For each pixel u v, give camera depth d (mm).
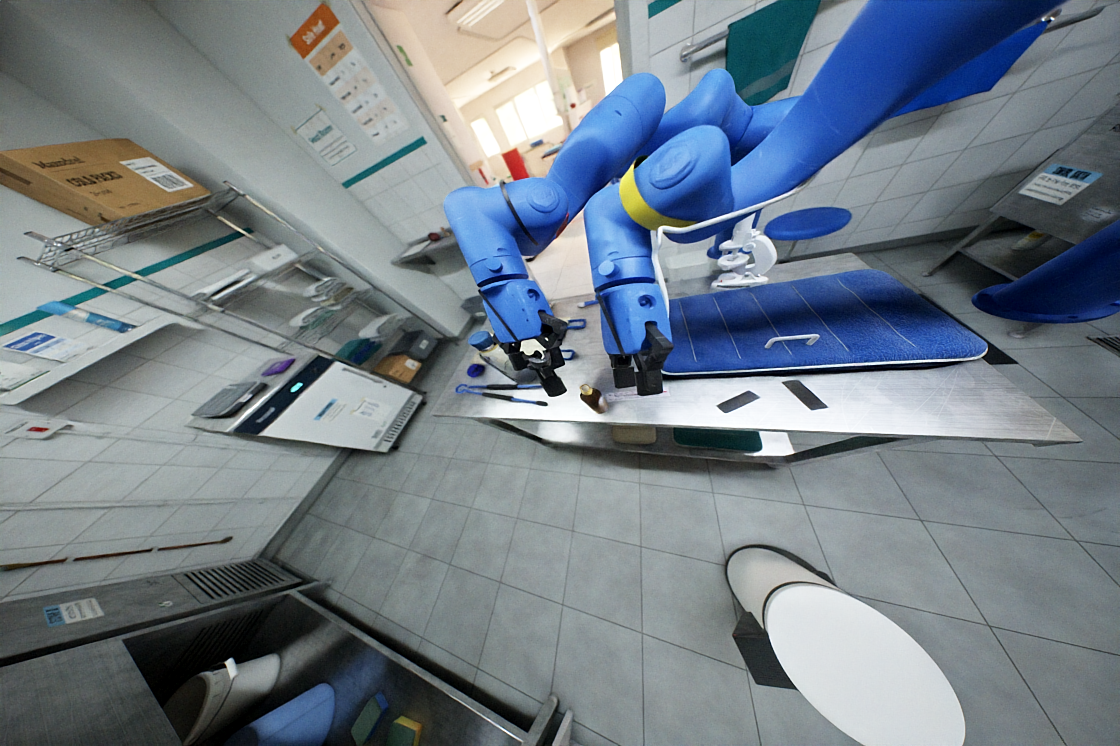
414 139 1326
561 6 3596
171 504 1194
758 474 997
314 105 1246
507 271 296
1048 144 1050
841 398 386
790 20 813
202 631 959
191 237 1312
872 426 351
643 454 1195
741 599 690
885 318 406
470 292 2448
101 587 991
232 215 1442
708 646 755
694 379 491
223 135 1164
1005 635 618
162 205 1045
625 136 309
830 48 900
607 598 899
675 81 1019
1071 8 778
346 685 834
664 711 704
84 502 1024
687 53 906
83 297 1048
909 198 1287
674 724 686
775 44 855
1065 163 850
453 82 4626
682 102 351
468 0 2331
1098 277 312
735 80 939
